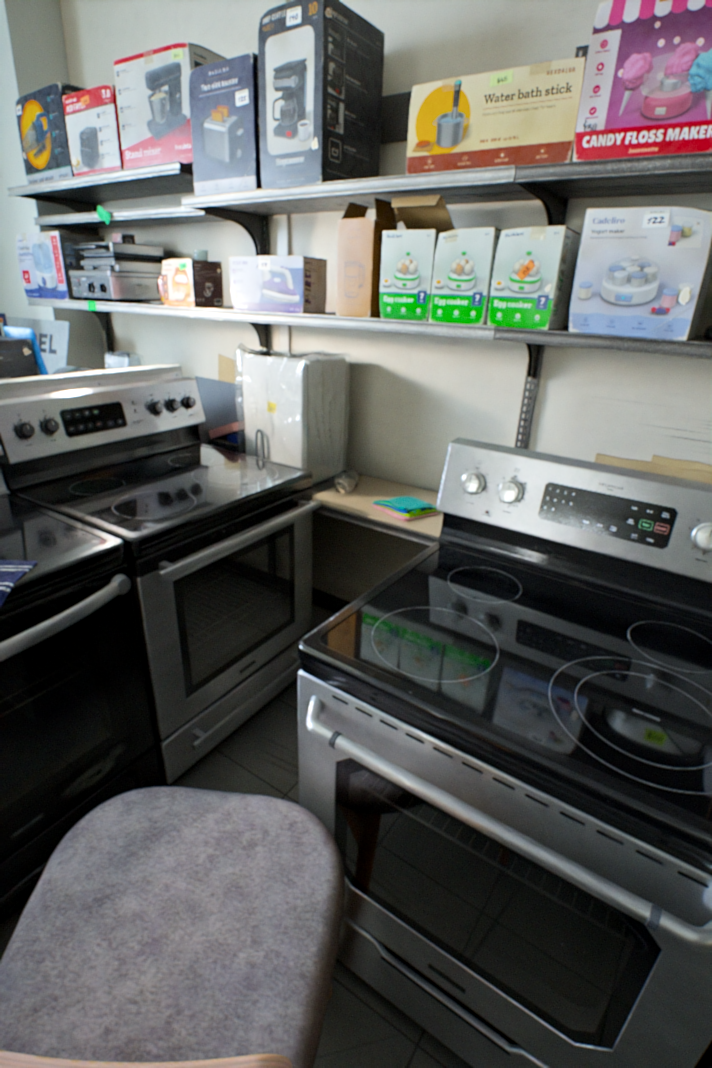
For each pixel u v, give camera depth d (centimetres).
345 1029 116.9
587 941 109.3
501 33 156.5
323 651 93.7
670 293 120.6
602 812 70.1
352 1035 116.0
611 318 128.7
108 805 102.4
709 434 159.8
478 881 120.4
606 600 114.0
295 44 149.1
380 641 97.3
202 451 208.2
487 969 95.3
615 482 110.9
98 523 140.7
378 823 133.1
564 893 118.4
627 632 102.9
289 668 200.8
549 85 121.6
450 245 145.3
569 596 115.0
